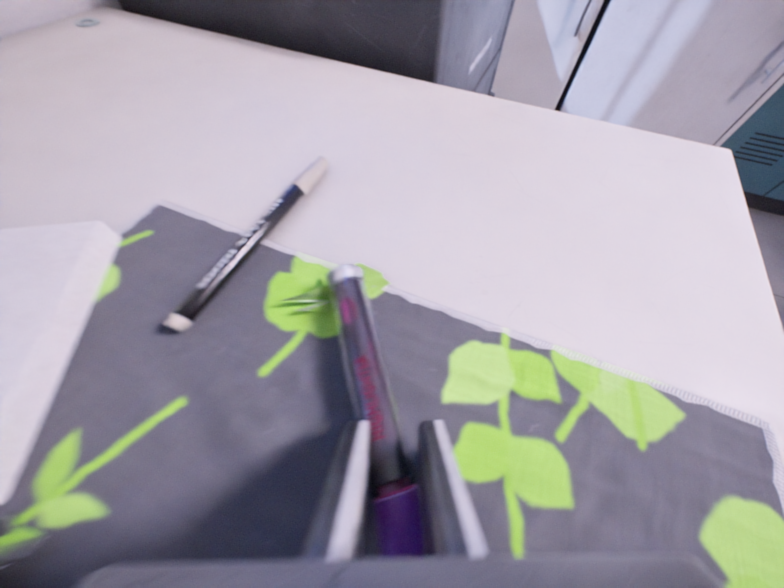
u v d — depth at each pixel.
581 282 0.164
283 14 0.310
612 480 0.114
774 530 0.107
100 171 0.203
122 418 0.121
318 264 0.164
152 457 0.114
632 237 0.183
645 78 1.007
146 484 0.109
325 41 0.314
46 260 0.144
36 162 0.206
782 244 1.193
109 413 0.122
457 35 0.318
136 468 0.112
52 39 0.312
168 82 0.271
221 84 0.272
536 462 0.116
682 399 0.130
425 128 0.242
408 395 0.128
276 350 0.138
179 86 0.268
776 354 0.144
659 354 0.142
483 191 0.202
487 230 0.183
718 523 0.107
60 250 0.147
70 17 0.344
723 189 0.209
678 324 0.151
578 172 0.216
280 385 0.129
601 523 0.106
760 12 0.818
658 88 1.014
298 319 0.146
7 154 0.210
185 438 0.118
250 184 0.200
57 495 0.107
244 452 0.115
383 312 0.150
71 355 0.134
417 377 0.133
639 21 0.914
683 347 0.144
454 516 0.065
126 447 0.115
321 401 0.126
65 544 0.100
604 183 0.210
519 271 0.167
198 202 0.190
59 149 0.215
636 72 1.004
